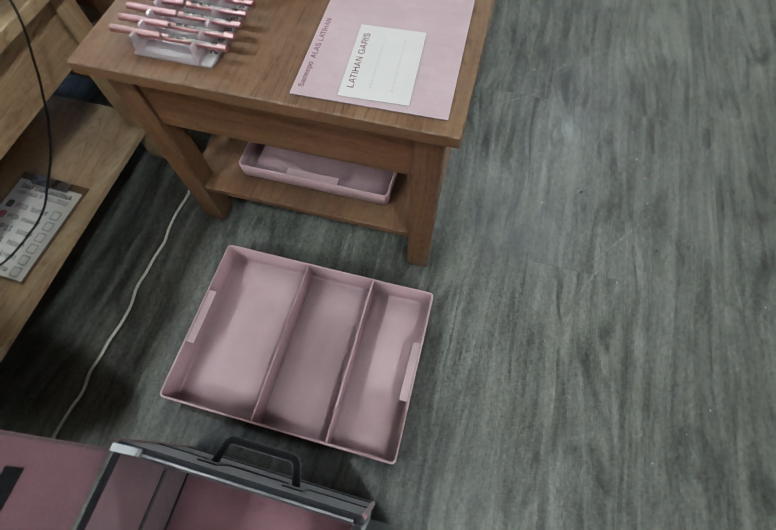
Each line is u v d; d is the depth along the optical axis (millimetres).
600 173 1054
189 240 989
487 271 947
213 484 764
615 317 900
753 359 859
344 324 897
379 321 899
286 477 746
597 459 786
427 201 723
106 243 988
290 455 633
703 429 806
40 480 505
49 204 902
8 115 703
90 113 1013
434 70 591
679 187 1034
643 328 889
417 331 889
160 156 1085
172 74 597
